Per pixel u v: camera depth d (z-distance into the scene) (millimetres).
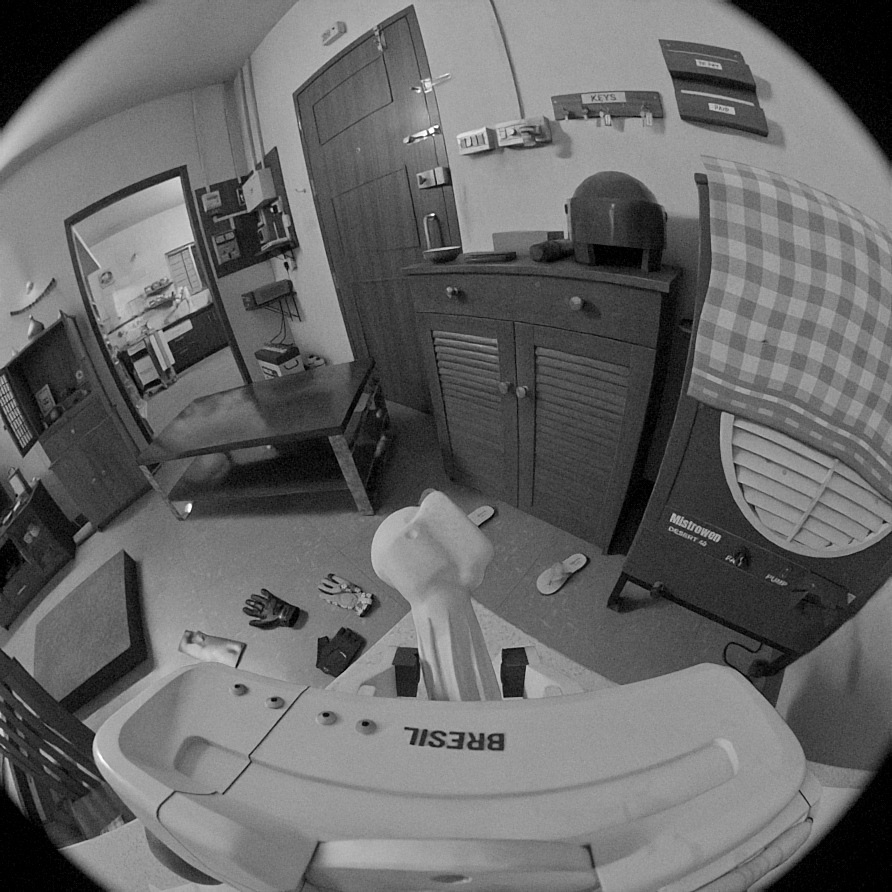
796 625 377
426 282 910
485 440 1146
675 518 555
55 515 1325
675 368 854
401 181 1099
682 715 59
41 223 650
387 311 1654
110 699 676
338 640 936
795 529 344
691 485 499
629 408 700
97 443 1419
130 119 724
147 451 1292
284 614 997
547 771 54
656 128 446
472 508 1322
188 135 1184
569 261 696
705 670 74
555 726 70
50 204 631
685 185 511
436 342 1035
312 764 56
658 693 72
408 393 1940
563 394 822
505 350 867
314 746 63
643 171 566
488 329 865
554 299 684
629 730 61
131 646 813
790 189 139
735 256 259
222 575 1206
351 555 1225
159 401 3513
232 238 1848
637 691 76
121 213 2392
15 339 848
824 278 165
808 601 346
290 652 925
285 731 66
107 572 1104
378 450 1679
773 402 313
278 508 1495
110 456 1513
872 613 180
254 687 83
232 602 1095
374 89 818
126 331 3827
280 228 1835
